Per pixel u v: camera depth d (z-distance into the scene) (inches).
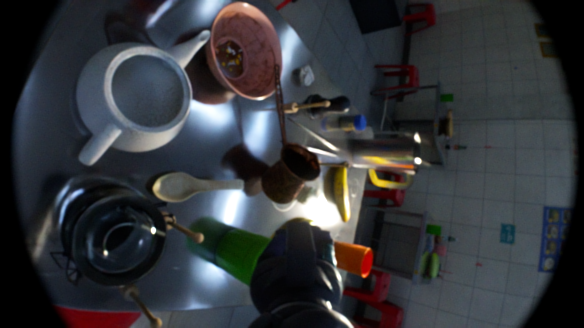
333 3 83.33
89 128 9.67
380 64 119.53
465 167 106.83
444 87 126.62
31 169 8.81
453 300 90.26
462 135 112.61
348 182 31.67
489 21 123.55
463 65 124.50
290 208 22.67
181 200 13.98
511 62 109.49
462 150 110.23
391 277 107.53
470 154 107.49
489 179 99.16
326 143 27.12
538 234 80.94
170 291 14.05
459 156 110.09
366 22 96.49
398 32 142.75
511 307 77.07
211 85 15.82
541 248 78.31
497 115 103.97
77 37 9.91
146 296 12.92
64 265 9.81
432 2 139.77
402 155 28.01
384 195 91.78
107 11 10.80
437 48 137.51
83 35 10.11
